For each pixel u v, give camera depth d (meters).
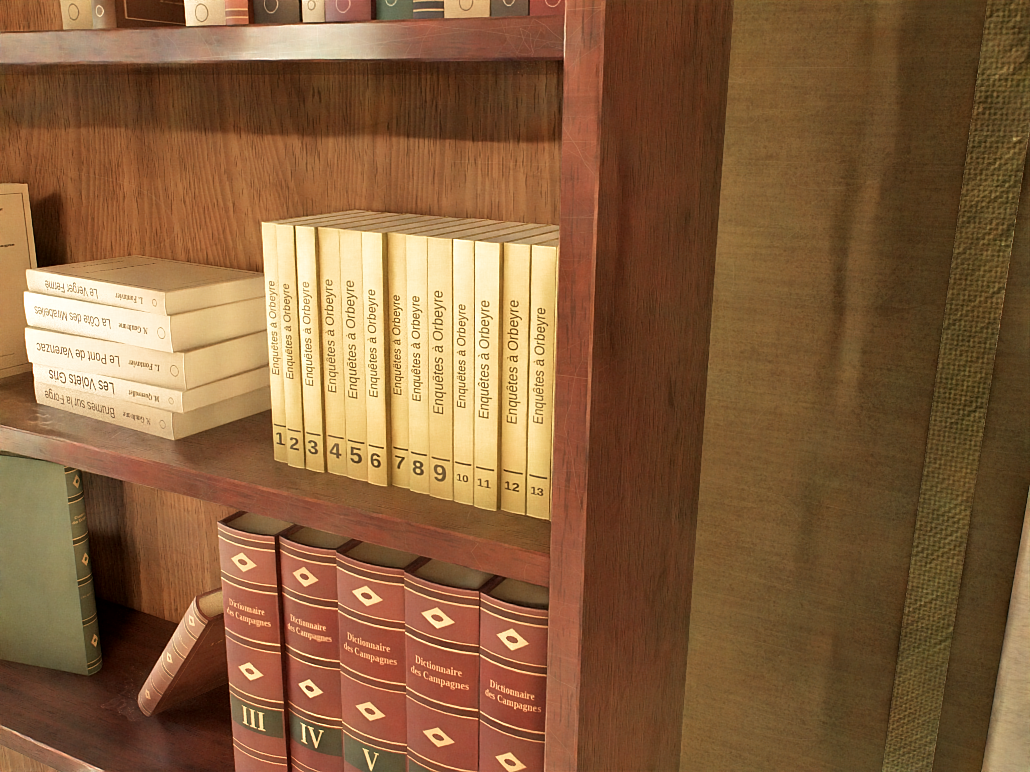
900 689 0.760
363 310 0.662
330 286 0.670
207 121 0.907
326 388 0.694
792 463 0.759
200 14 0.640
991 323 0.669
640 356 0.607
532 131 0.761
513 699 0.639
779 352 0.743
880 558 0.745
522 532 0.616
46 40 0.675
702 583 0.819
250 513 0.761
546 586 0.590
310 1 0.603
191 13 0.645
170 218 0.957
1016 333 0.666
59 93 0.987
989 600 0.715
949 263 0.674
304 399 0.702
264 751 0.768
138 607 1.122
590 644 0.600
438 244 0.620
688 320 0.685
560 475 0.563
